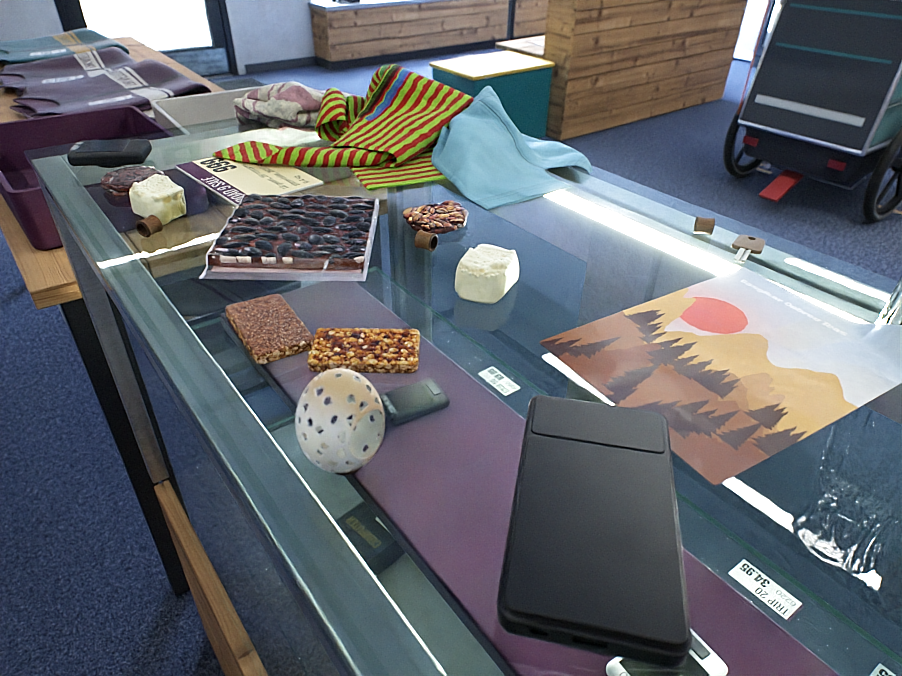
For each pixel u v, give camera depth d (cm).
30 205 90.4
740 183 331.8
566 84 364.8
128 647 126.0
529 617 25.1
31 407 182.7
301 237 53.5
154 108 124.7
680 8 392.0
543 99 367.3
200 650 125.6
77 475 162.0
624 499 29.7
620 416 34.7
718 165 353.4
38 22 417.7
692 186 327.8
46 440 172.0
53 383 191.5
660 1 378.6
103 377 101.6
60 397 186.3
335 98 77.1
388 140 69.8
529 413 35.0
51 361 200.2
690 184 330.1
